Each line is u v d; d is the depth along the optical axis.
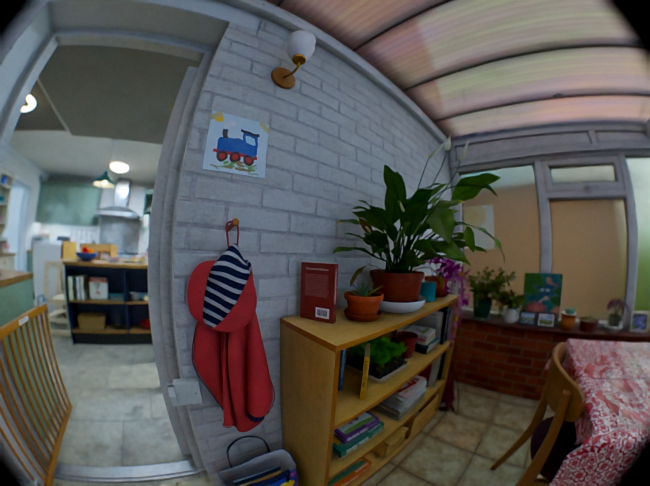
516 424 0.796
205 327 0.543
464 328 1.572
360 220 0.790
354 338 0.579
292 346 0.683
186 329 0.557
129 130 1.663
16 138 0.825
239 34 0.601
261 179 0.708
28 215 1.684
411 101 1.334
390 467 0.758
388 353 0.836
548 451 0.227
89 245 1.755
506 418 0.892
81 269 1.572
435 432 0.974
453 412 1.132
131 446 0.609
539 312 1.103
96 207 2.890
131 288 1.967
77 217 2.580
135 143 2.065
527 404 0.936
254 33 0.640
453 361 1.598
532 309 1.185
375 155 1.093
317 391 0.572
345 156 0.956
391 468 0.749
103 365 1.225
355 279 0.993
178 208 0.547
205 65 0.699
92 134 1.495
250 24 0.622
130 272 1.967
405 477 0.670
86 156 2.022
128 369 1.325
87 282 1.587
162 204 0.748
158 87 1.174
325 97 0.880
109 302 1.630
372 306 0.735
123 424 0.738
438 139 1.694
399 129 1.270
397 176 0.753
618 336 0.498
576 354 0.408
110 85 0.949
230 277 0.554
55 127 1.123
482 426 0.904
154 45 0.548
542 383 0.938
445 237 0.632
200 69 0.689
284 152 0.763
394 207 0.871
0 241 0.915
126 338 1.743
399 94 1.227
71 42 0.280
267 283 0.726
